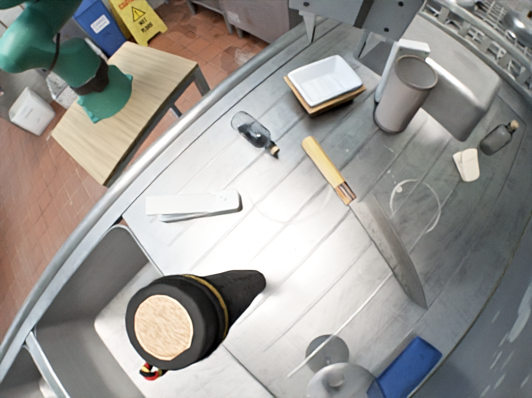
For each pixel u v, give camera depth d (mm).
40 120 1684
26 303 422
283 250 400
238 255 407
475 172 372
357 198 405
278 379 347
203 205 399
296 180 427
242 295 184
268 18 1221
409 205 389
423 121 424
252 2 1180
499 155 384
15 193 1659
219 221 426
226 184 442
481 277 334
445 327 325
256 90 487
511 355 190
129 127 612
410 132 422
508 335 221
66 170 1596
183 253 420
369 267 374
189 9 1895
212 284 134
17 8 997
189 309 102
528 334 186
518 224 341
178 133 474
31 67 363
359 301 363
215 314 114
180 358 97
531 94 377
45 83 1694
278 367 352
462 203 375
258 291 285
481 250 345
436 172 396
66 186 1557
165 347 99
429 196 388
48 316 444
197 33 1765
